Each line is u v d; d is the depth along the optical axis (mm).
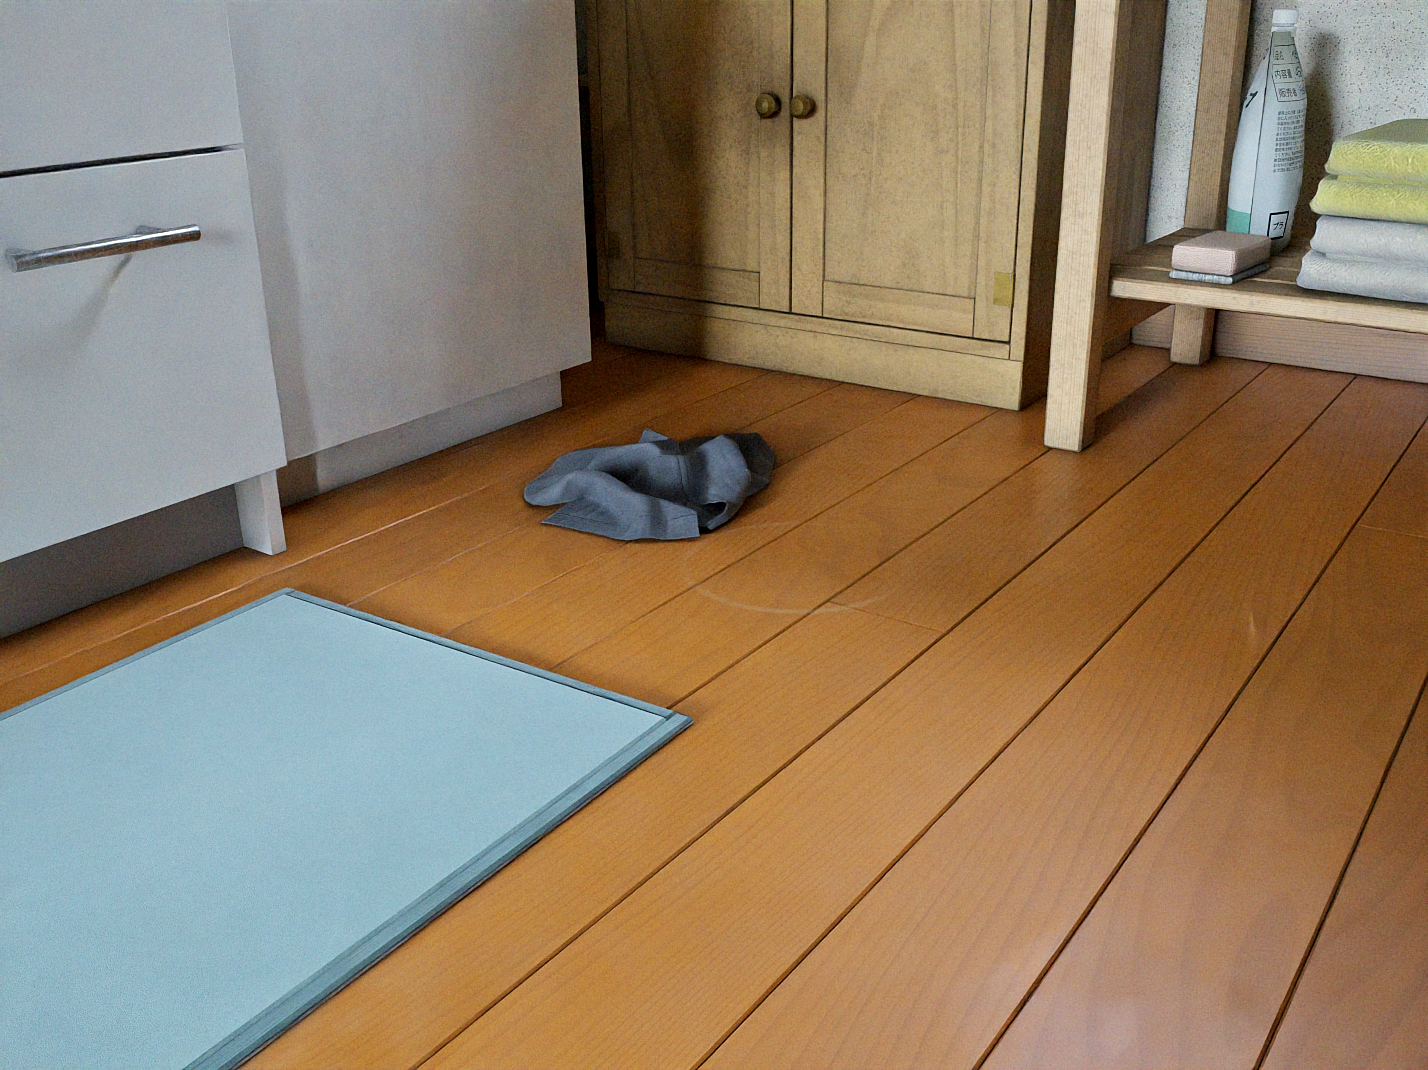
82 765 825
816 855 742
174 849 741
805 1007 629
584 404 1577
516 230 1375
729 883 719
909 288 1554
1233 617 1015
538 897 710
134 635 1013
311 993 633
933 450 1399
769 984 645
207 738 855
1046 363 1563
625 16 1659
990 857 737
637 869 732
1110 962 655
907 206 1522
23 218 898
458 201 1301
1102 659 955
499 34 1299
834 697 909
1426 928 673
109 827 762
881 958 661
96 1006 624
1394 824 758
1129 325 1462
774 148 1594
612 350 1816
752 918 691
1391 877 713
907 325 1566
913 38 1454
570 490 1247
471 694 905
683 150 1675
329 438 1231
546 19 1347
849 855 741
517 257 1384
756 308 1687
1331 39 1556
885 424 1486
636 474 1302
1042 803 786
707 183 1670
